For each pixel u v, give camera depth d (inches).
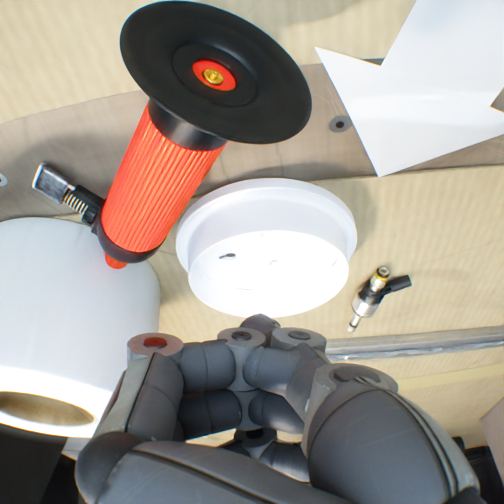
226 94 6.28
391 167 9.97
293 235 11.50
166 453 3.08
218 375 5.26
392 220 11.52
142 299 11.98
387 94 8.33
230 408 5.65
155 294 13.00
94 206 9.65
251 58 6.82
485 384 23.44
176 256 12.65
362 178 10.31
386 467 2.71
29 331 9.29
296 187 10.17
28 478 19.24
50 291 9.99
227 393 5.73
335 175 10.37
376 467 2.75
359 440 3.03
